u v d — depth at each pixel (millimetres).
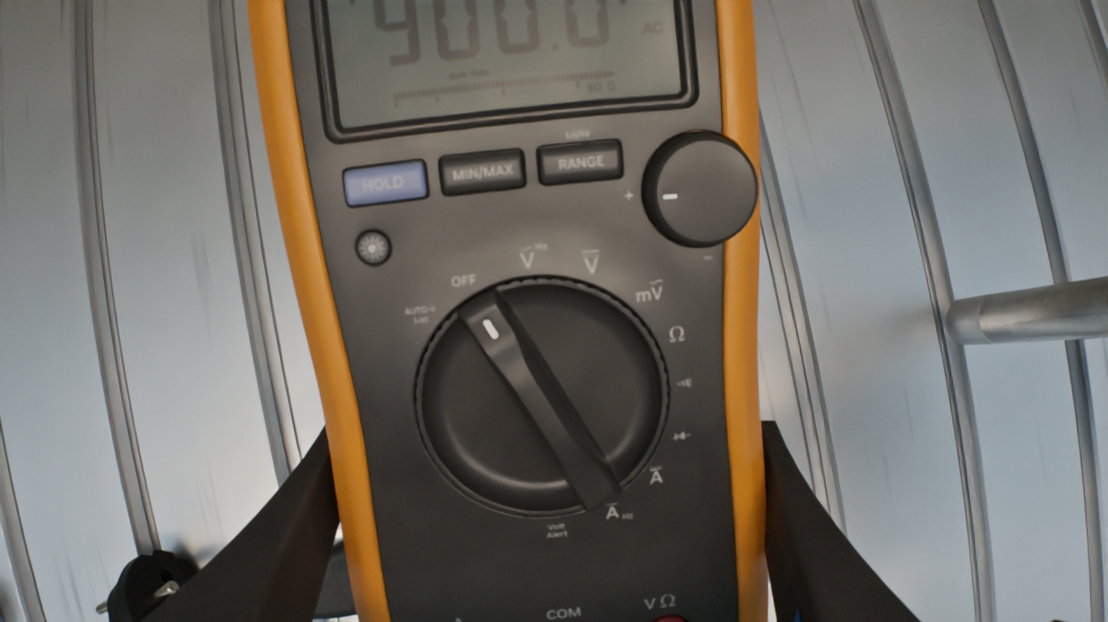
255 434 256
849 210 269
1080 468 267
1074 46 278
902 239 269
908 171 282
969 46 276
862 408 265
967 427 271
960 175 272
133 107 261
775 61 271
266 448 256
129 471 259
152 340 256
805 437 265
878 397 265
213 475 254
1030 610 263
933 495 264
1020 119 283
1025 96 276
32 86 259
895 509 263
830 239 268
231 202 261
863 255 268
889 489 264
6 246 255
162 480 253
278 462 257
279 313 259
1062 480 267
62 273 256
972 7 277
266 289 271
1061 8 279
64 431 253
